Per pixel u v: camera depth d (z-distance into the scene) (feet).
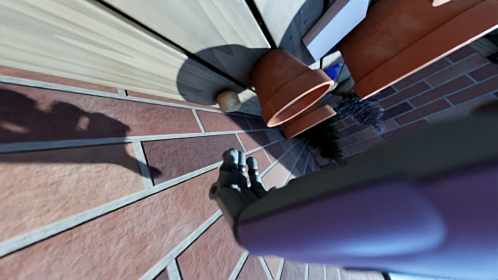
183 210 0.472
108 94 0.499
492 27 0.456
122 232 0.338
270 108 0.593
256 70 0.670
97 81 0.401
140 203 0.395
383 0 0.657
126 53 0.371
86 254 0.283
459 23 0.493
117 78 0.420
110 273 0.292
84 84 0.458
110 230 0.325
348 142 3.031
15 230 0.243
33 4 0.236
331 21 0.575
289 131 1.244
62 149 0.339
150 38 0.366
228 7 0.386
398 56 0.613
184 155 0.601
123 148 0.440
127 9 0.295
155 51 0.401
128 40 0.346
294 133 1.191
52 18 0.259
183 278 0.375
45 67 0.318
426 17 0.560
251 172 0.441
